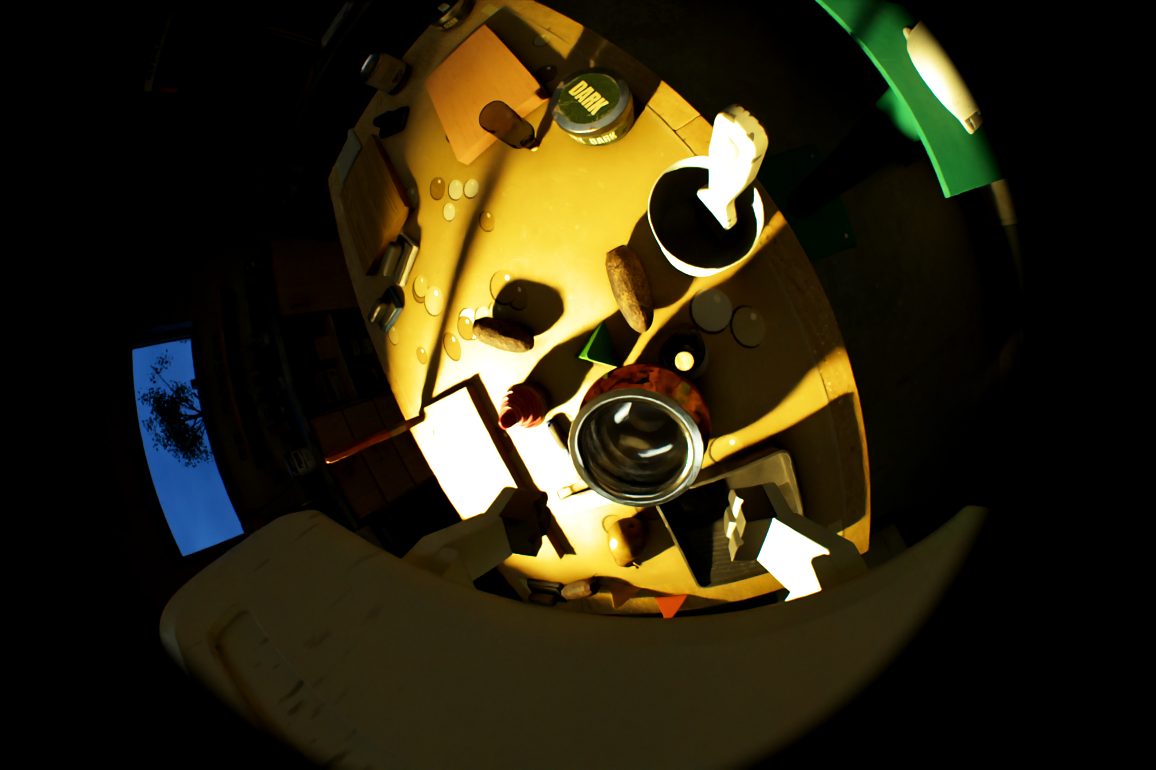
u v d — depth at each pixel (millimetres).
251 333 1496
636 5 818
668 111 255
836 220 657
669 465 289
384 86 450
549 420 383
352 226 571
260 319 1586
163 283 884
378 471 1367
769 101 689
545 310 373
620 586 364
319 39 879
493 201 390
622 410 333
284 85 1024
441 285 463
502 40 337
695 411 236
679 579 315
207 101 548
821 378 213
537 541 74
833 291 720
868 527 153
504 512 75
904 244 474
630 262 277
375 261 539
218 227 1411
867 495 165
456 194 423
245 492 998
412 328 519
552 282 363
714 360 278
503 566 514
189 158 783
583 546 397
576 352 360
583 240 335
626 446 328
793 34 473
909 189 390
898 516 437
